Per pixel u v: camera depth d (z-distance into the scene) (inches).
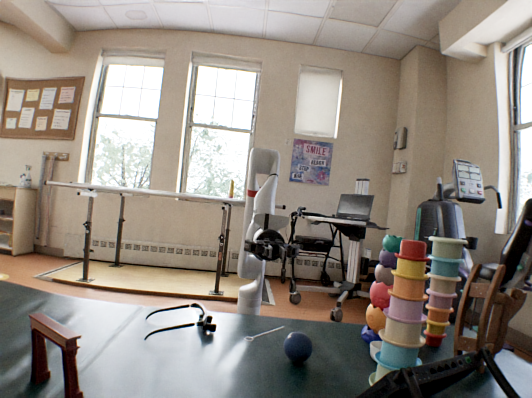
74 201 144.37
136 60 150.02
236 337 30.95
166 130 146.87
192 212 147.84
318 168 150.54
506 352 29.50
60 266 126.39
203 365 24.94
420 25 118.86
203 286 117.46
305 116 151.71
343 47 149.33
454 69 130.00
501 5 80.17
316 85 151.95
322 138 151.50
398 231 141.28
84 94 144.23
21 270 107.24
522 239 61.81
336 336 33.84
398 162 141.60
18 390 17.05
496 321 27.17
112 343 26.29
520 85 98.31
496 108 101.71
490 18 84.31
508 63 100.87
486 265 73.77
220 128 154.90
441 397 21.37
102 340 26.48
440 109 136.43
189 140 153.99
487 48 104.55
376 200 153.35
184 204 147.58
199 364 25.01
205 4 123.37
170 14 132.47
